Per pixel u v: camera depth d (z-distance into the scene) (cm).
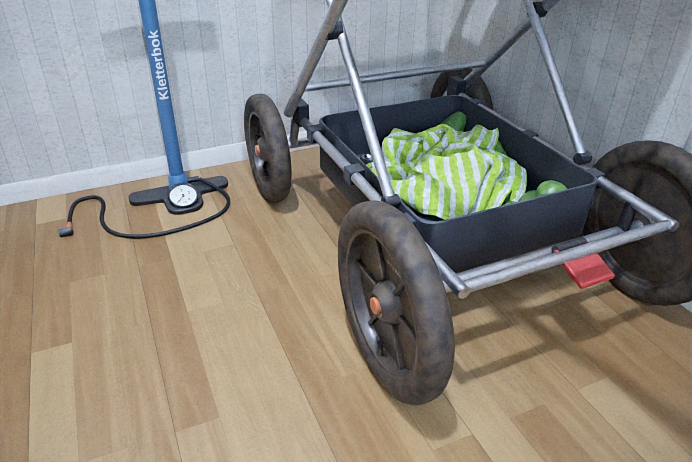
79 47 119.2
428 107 126.4
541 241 96.4
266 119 116.0
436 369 68.2
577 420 81.4
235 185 138.1
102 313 99.5
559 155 102.9
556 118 122.8
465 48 147.6
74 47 118.8
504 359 91.3
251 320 98.5
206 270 110.1
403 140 112.0
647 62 98.8
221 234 120.4
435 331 66.4
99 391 85.1
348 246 86.1
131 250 115.3
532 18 103.3
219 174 142.7
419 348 68.9
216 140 143.8
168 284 106.4
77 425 79.9
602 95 109.7
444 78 143.8
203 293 104.3
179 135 139.0
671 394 85.3
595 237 92.7
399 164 115.0
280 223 124.2
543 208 91.7
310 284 106.8
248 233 120.8
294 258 113.6
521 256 88.0
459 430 79.9
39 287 105.2
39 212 127.2
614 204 102.8
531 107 129.4
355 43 145.2
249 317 99.1
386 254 78.4
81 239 118.4
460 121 125.8
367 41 146.2
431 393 71.4
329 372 88.8
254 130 132.5
